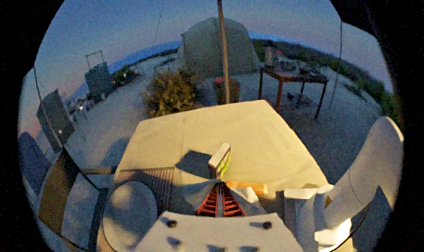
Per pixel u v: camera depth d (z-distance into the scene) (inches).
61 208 7.58
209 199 4.99
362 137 39.51
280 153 14.98
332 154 40.70
